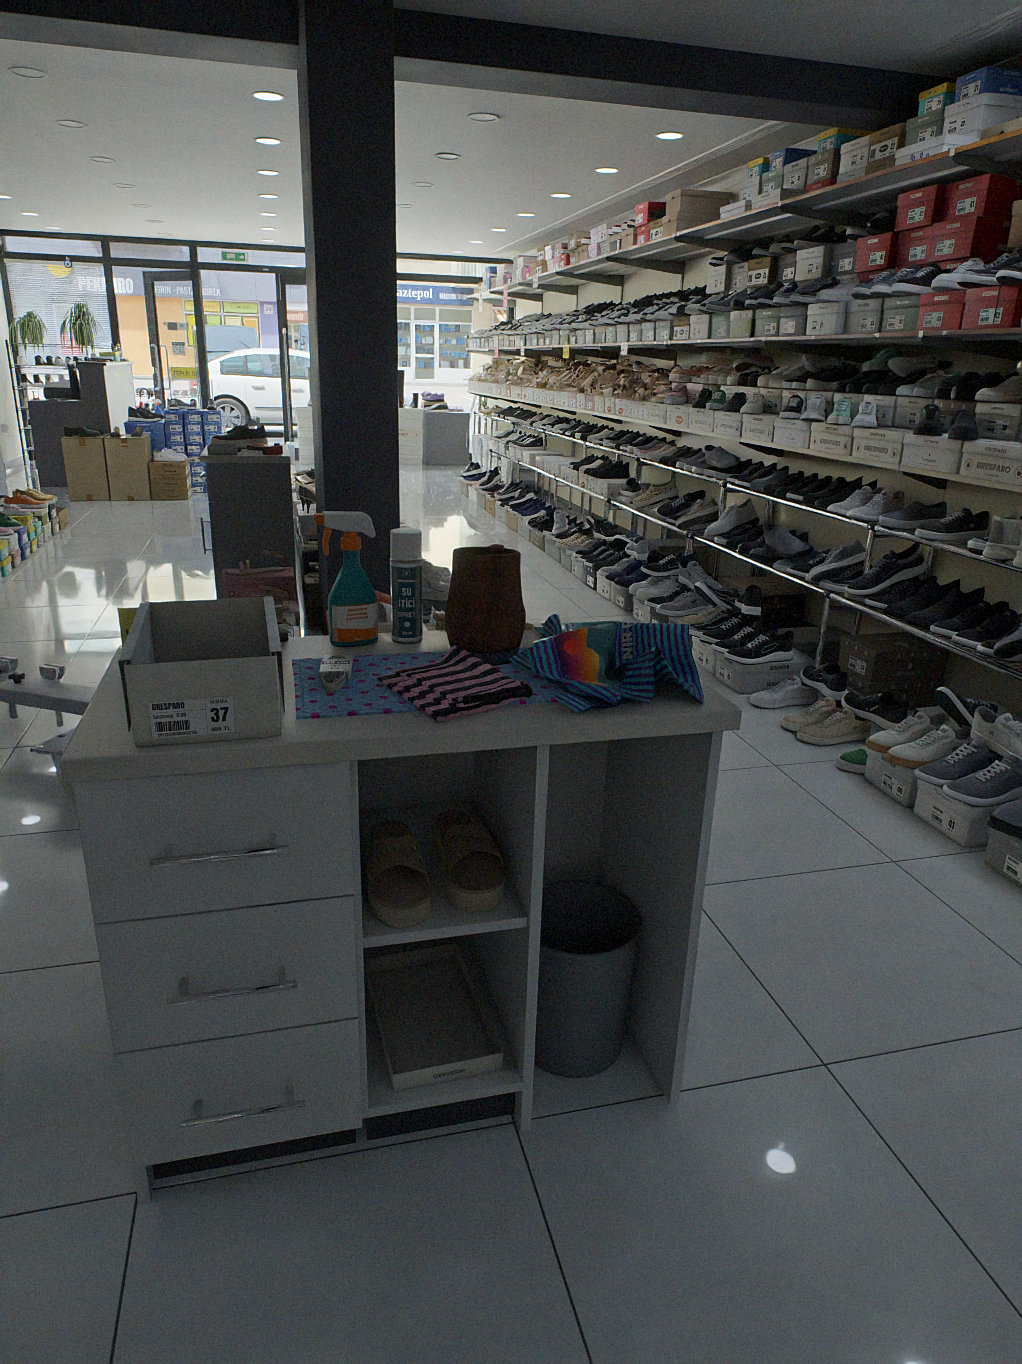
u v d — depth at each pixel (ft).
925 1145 4.845
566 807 5.800
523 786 4.362
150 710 3.501
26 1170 4.542
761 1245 4.265
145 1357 3.713
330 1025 4.224
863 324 12.122
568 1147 4.767
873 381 12.256
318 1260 4.132
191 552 18.770
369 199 9.714
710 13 10.345
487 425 35.380
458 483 30.605
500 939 5.068
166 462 25.020
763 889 7.190
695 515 15.118
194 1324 3.844
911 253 12.073
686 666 4.426
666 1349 3.801
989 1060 5.461
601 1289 4.040
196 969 3.946
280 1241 4.216
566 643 4.388
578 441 22.079
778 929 6.681
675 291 21.757
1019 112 10.943
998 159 10.236
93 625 13.584
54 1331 3.801
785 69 11.756
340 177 9.575
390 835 4.860
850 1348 3.826
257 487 12.936
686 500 15.925
